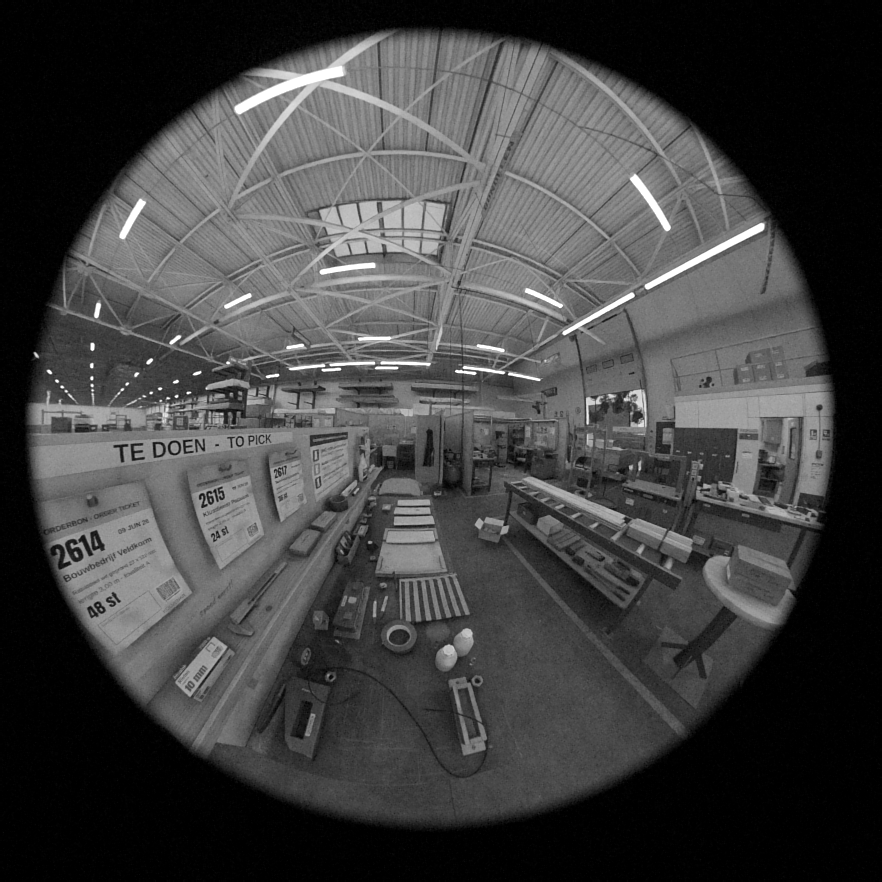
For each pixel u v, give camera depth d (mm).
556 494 1450
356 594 392
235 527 158
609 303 1066
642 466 3087
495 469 5862
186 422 422
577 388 6979
